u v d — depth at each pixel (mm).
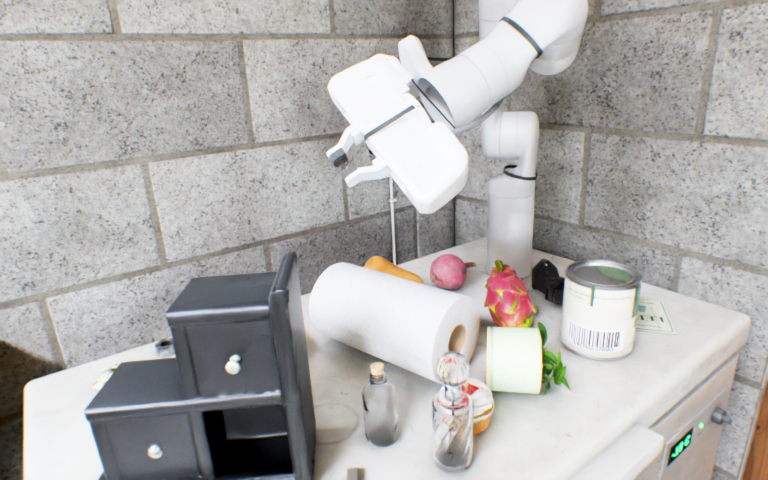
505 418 597
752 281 865
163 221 989
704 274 929
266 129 1071
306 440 489
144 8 881
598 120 1035
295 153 1126
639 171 988
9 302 865
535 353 602
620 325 684
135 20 877
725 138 850
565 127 1106
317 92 1121
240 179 1064
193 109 973
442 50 1306
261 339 462
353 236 1278
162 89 931
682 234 946
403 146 525
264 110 1058
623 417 592
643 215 1002
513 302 767
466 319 670
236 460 523
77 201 891
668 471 745
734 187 855
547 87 1118
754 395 903
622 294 668
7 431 909
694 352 711
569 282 710
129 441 482
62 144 856
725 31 812
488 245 1007
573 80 1061
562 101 1095
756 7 771
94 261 931
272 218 1130
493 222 974
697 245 928
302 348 518
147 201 963
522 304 770
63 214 882
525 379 603
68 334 932
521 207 942
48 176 855
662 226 975
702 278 934
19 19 781
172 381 504
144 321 1012
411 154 521
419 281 962
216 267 1078
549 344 752
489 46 535
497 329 640
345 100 554
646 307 842
